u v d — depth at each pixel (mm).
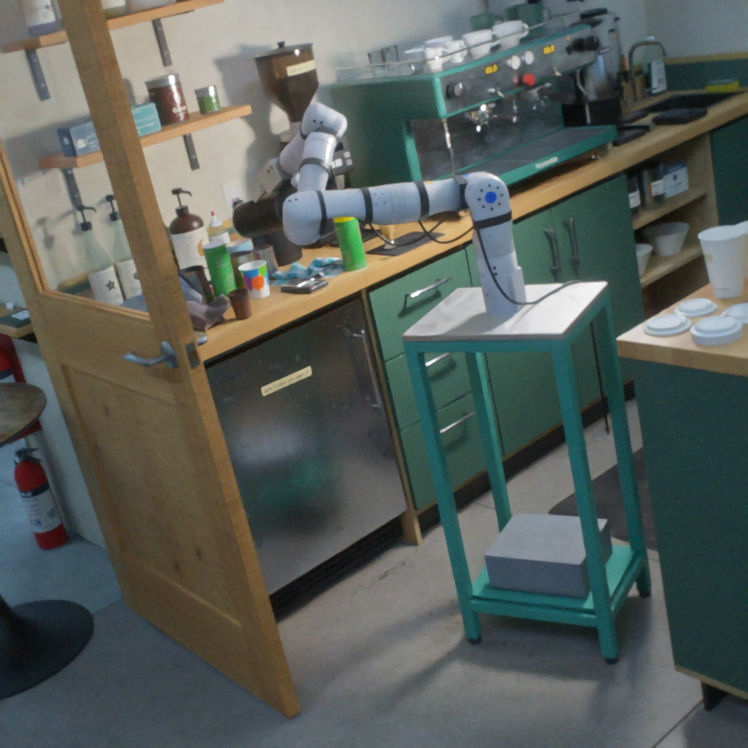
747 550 2238
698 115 4106
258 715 2874
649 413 2296
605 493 3528
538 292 2747
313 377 3146
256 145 3613
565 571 2777
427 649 2982
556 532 2910
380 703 2813
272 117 3637
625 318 3967
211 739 2825
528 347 2514
